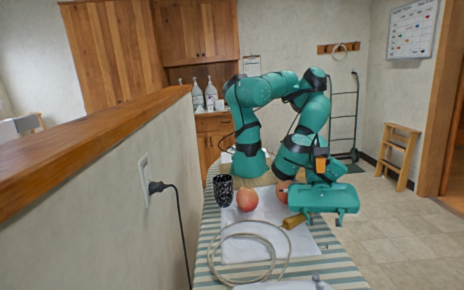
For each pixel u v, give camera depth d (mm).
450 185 2507
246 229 706
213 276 560
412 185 2451
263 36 2909
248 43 2924
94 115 554
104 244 376
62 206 291
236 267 579
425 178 2280
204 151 2729
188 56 2647
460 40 1948
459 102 2064
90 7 2335
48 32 2815
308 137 799
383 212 2173
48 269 262
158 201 669
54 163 267
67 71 2937
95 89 2543
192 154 1373
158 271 619
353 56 3007
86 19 2362
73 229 307
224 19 2559
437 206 2191
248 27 2876
